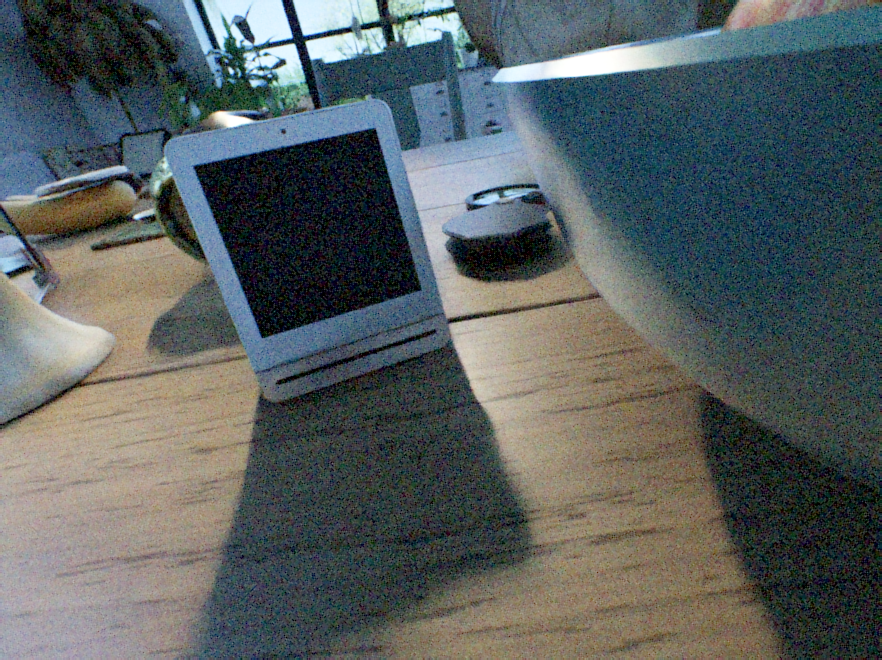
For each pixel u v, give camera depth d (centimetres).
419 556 9.0
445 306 18.6
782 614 7.1
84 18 339.3
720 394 6.0
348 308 14.4
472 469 10.8
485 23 48.7
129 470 12.8
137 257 35.1
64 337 18.7
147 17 371.7
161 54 373.6
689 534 8.5
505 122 438.1
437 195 36.5
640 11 36.2
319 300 14.1
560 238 23.3
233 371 16.8
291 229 13.5
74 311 26.0
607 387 12.5
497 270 21.0
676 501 9.1
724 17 50.0
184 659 8.0
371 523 9.9
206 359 18.0
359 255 14.2
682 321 5.4
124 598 9.3
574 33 37.4
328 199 13.6
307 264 13.8
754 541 8.2
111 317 24.1
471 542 9.1
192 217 12.7
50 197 49.8
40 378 17.1
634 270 5.7
